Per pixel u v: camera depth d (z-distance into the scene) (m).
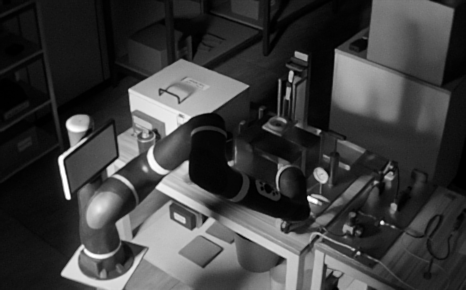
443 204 2.587
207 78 2.903
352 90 3.457
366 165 2.813
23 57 3.504
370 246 2.389
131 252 2.365
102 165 2.102
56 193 3.813
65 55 4.305
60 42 4.220
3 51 3.566
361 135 3.572
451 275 2.279
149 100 2.774
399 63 3.202
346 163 2.817
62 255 3.412
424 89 3.174
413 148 3.396
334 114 3.617
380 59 3.261
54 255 3.409
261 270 3.080
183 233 3.292
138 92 2.805
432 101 3.179
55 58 4.239
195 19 5.191
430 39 3.023
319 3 5.590
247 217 2.542
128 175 2.127
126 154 2.844
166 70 2.956
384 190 2.643
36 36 4.025
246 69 4.994
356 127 3.566
